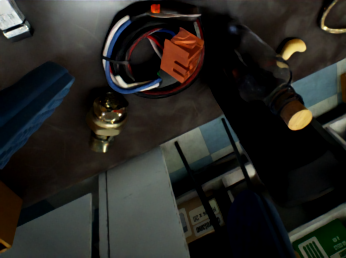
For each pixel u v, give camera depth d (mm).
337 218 1340
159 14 178
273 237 80
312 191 155
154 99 247
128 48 205
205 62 228
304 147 167
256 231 85
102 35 208
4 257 1220
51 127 230
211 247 1512
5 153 54
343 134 1765
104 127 207
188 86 233
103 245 1160
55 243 1204
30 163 240
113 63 205
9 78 202
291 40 256
